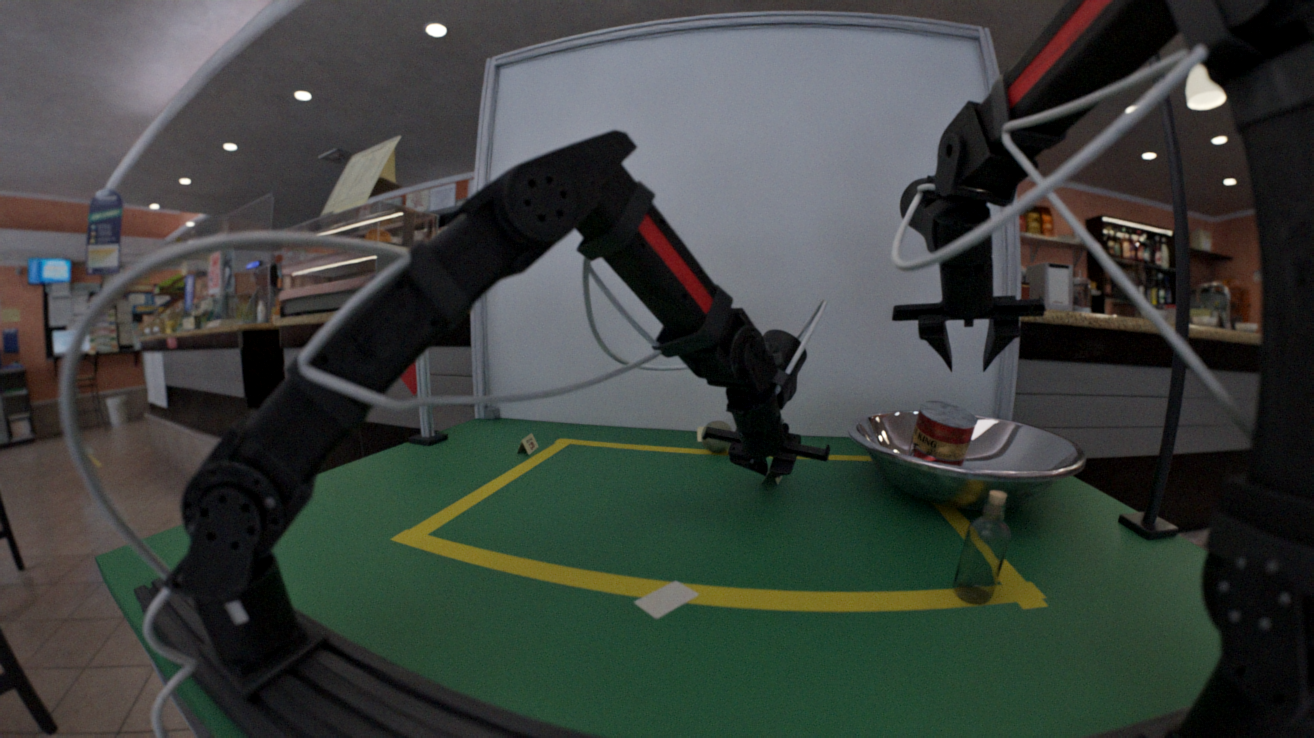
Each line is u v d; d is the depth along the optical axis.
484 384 0.993
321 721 0.139
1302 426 0.055
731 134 0.812
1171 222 2.279
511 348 0.986
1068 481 0.494
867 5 1.280
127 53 1.020
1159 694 0.124
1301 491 0.053
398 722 0.153
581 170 0.261
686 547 0.423
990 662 0.210
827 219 0.794
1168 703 0.115
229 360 1.608
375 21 1.254
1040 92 0.183
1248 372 0.612
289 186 2.883
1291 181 0.050
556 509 0.510
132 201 2.037
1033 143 0.222
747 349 0.401
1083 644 0.194
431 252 0.214
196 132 1.562
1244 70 0.055
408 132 2.421
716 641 0.278
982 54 0.633
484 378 1.001
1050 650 0.201
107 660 0.520
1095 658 0.177
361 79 1.665
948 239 0.329
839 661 0.244
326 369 0.187
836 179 0.778
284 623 0.174
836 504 0.515
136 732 0.395
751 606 0.319
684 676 0.242
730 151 0.818
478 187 0.931
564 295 0.939
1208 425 0.673
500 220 0.241
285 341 1.328
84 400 2.522
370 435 1.288
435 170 3.225
